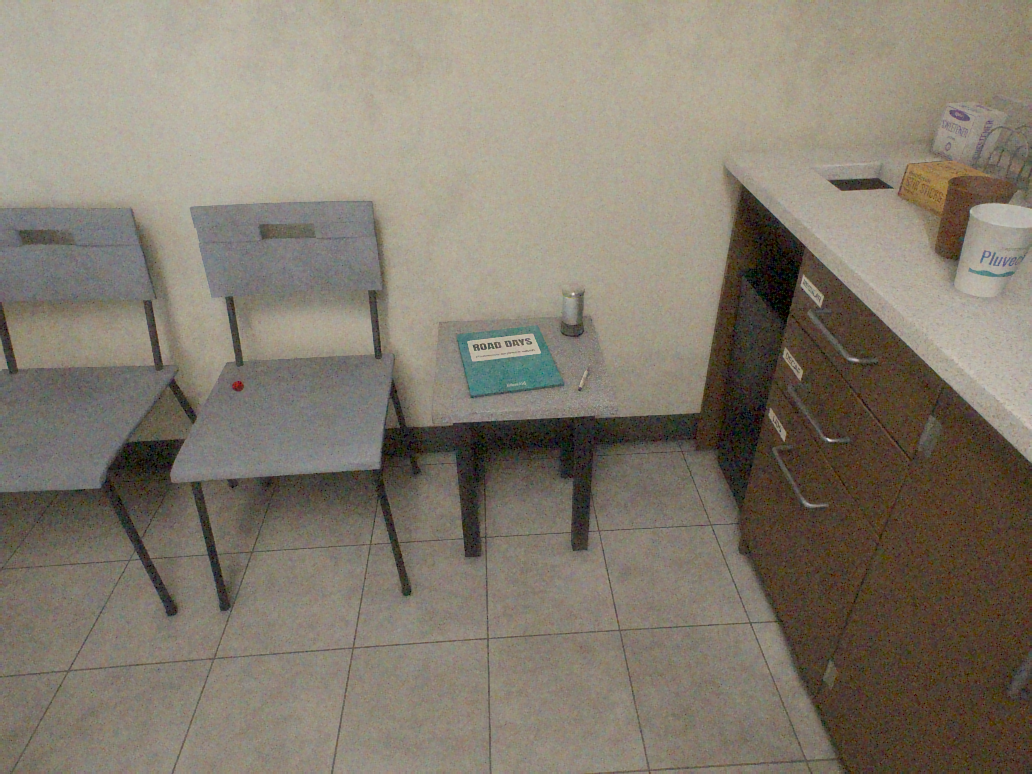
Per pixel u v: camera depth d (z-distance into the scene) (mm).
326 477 2002
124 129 1512
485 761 1328
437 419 1433
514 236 1707
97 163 1549
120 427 1484
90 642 1564
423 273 1749
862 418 1098
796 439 1338
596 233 1716
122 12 1389
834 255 1113
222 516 1879
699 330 1901
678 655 1508
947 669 928
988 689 854
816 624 1298
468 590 1659
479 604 1625
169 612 1610
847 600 1177
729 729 1374
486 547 1770
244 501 1926
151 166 1559
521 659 1504
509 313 1832
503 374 1533
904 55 1528
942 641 934
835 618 1223
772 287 1730
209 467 1379
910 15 1483
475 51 1464
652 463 2032
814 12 1466
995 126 1415
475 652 1520
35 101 1472
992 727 852
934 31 1505
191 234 1654
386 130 1544
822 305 1210
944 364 860
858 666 1155
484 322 1744
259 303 1769
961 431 872
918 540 972
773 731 1371
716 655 1508
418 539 1797
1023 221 956
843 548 1180
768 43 1493
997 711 842
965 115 1434
